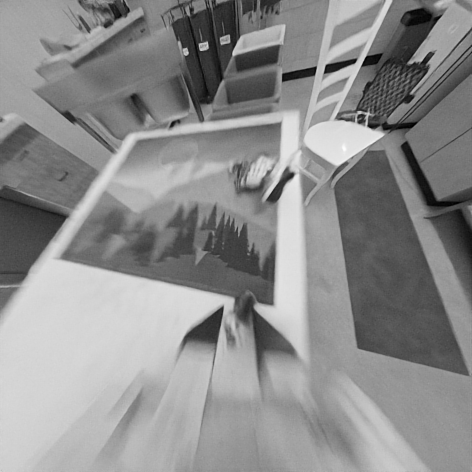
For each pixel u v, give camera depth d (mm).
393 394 629
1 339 185
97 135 879
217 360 128
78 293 190
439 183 841
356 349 715
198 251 177
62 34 1130
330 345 743
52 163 864
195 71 1852
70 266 214
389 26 1466
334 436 57
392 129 1169
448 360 633
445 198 816
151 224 213
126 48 587
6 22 891
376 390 644
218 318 101
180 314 151
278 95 584
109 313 169
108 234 224
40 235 1123
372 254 874
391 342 696
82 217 257
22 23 947
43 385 150
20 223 1022
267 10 1331
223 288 152
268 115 604
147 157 296
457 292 724
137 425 108
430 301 728
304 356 119
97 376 142
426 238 853
